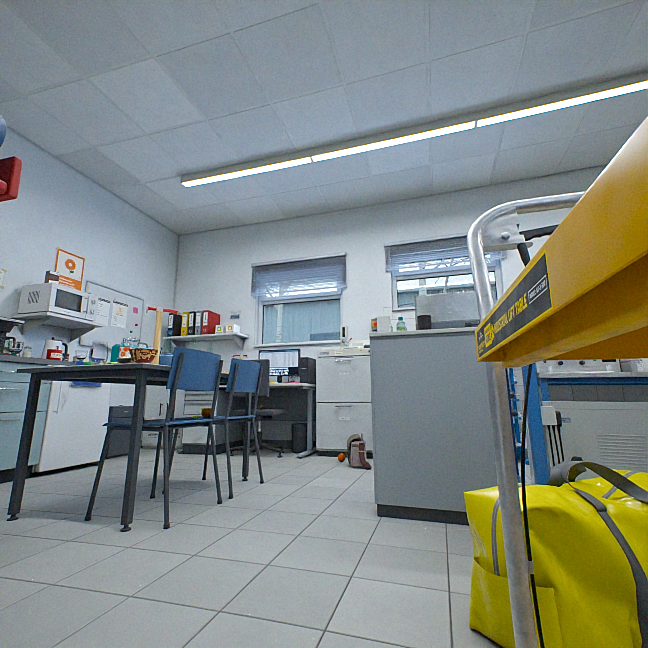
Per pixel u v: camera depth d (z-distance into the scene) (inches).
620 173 4.55
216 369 86.76
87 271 160.87
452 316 79.45
